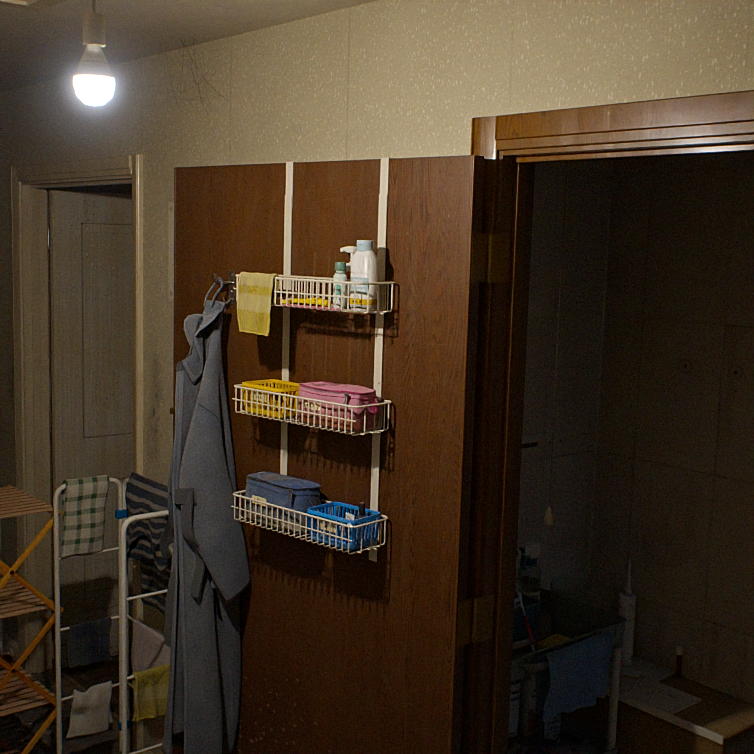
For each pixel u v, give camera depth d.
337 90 2.556
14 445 4.333
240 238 2.600
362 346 2.351
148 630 3.302
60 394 4.263
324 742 2.535
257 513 2.443
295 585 2.562
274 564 2.608
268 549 2.619
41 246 4.185
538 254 2.986
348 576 2.437
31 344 4.206
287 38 2.700
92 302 4.302
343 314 2.383
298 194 2.450
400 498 2.309
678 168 2.976
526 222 2.223
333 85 2.566
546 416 3.094
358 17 2.478
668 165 3.000
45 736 3.829
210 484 2.567
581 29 1.980
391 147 2.416
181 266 2.766
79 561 4.400
